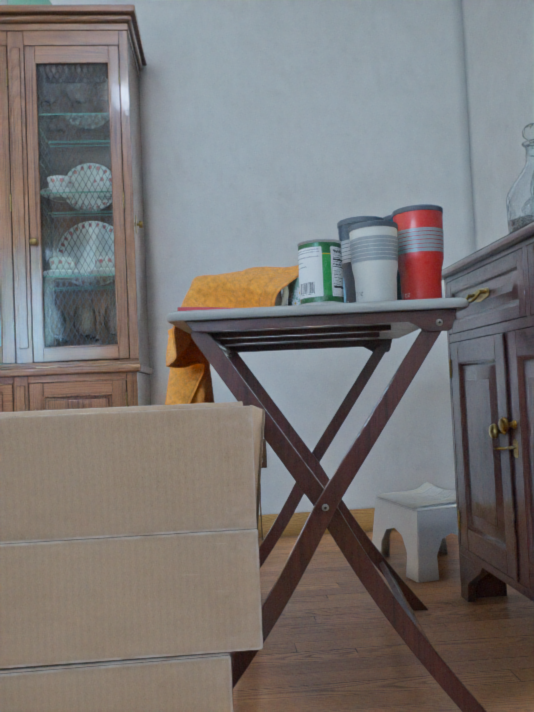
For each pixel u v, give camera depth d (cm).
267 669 143.7
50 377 223.6
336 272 114.7
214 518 75.2
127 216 234.4
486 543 166.7
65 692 73.5
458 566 216.3
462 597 185.4
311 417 274.2
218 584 75.0
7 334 229.7
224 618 74.9
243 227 275.6
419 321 112.9
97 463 73.9
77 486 73.9
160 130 274.8
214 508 75.1
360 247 114.1
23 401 222.1
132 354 232.5
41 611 73.6
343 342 183.7
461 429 180.6
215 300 138.2
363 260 113.8
